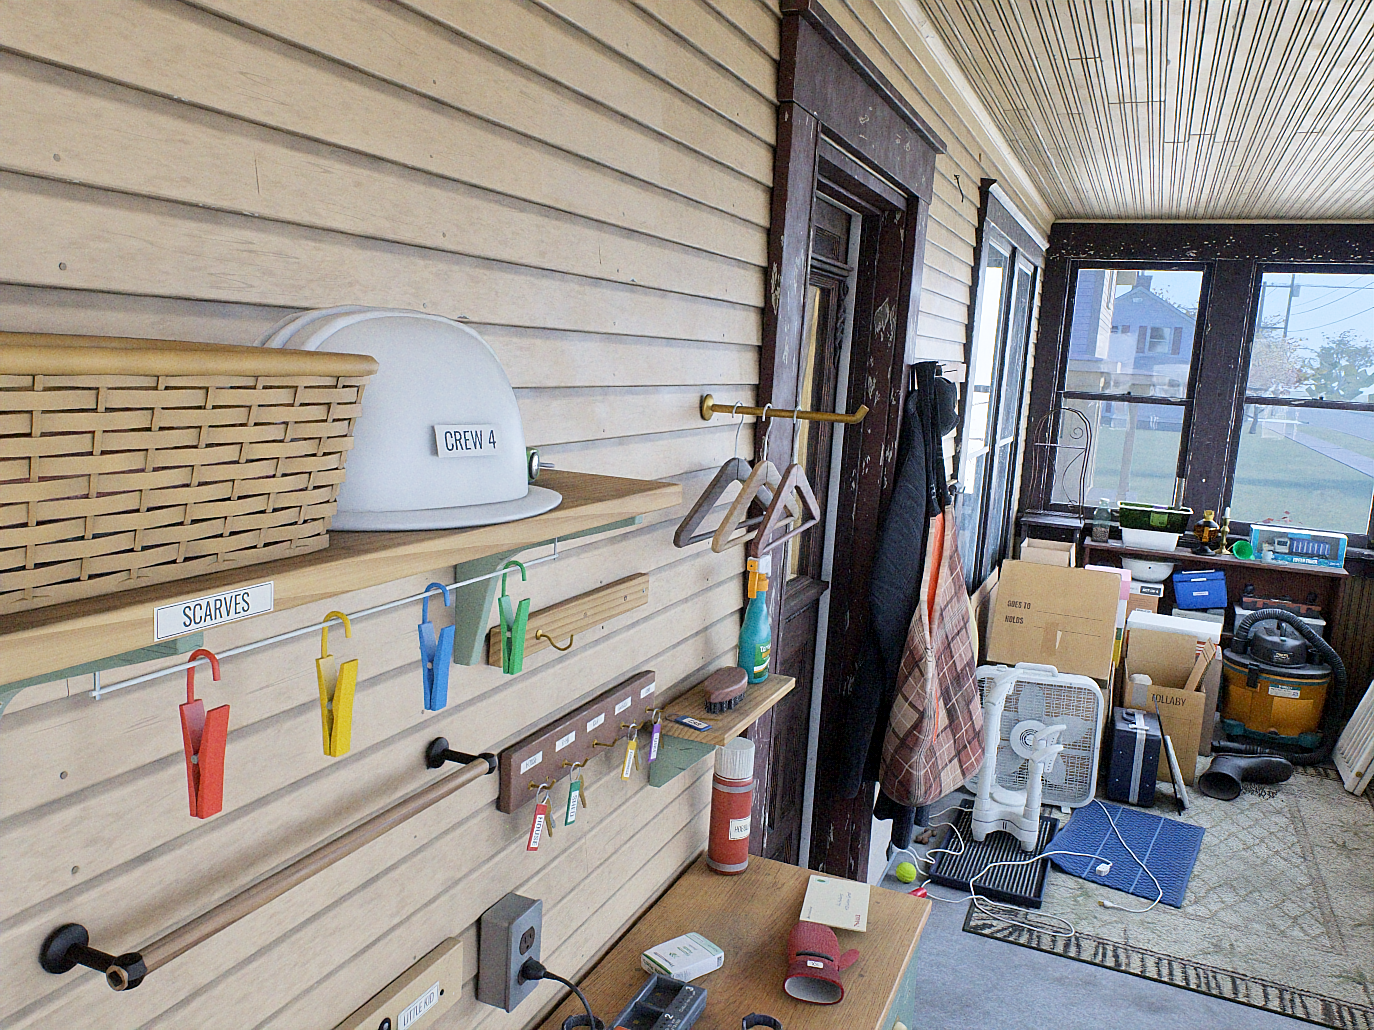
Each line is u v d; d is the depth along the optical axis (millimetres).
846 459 3060
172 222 806
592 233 1385
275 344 745
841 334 2982
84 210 741
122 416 500
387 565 667
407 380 743
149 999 866
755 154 1875
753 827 2207
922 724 2932
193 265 823
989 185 3976
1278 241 5884
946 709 3015
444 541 720
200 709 720
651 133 1510
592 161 1361
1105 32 2826
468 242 1135
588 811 1562
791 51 1904
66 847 783
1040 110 3717
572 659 1470
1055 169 4758
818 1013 1547
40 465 474
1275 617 5462
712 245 1736
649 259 1541
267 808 967
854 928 1746
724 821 1916
